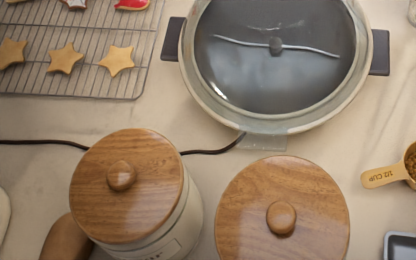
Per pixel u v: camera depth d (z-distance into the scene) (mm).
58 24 1023
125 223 651
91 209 660
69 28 1018
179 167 686
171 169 685
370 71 869
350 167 862
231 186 652
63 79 960
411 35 990
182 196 687
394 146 879
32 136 905
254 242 615
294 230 620
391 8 1023
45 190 856
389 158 868
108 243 644
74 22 1024
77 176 684
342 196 643
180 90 942
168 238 695
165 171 683
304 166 662
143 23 998
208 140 892
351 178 853
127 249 663
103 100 936
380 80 943
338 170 860
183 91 941
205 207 835
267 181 652
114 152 697
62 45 998
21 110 931
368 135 890
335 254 608
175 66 968
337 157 871
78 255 765
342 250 611
